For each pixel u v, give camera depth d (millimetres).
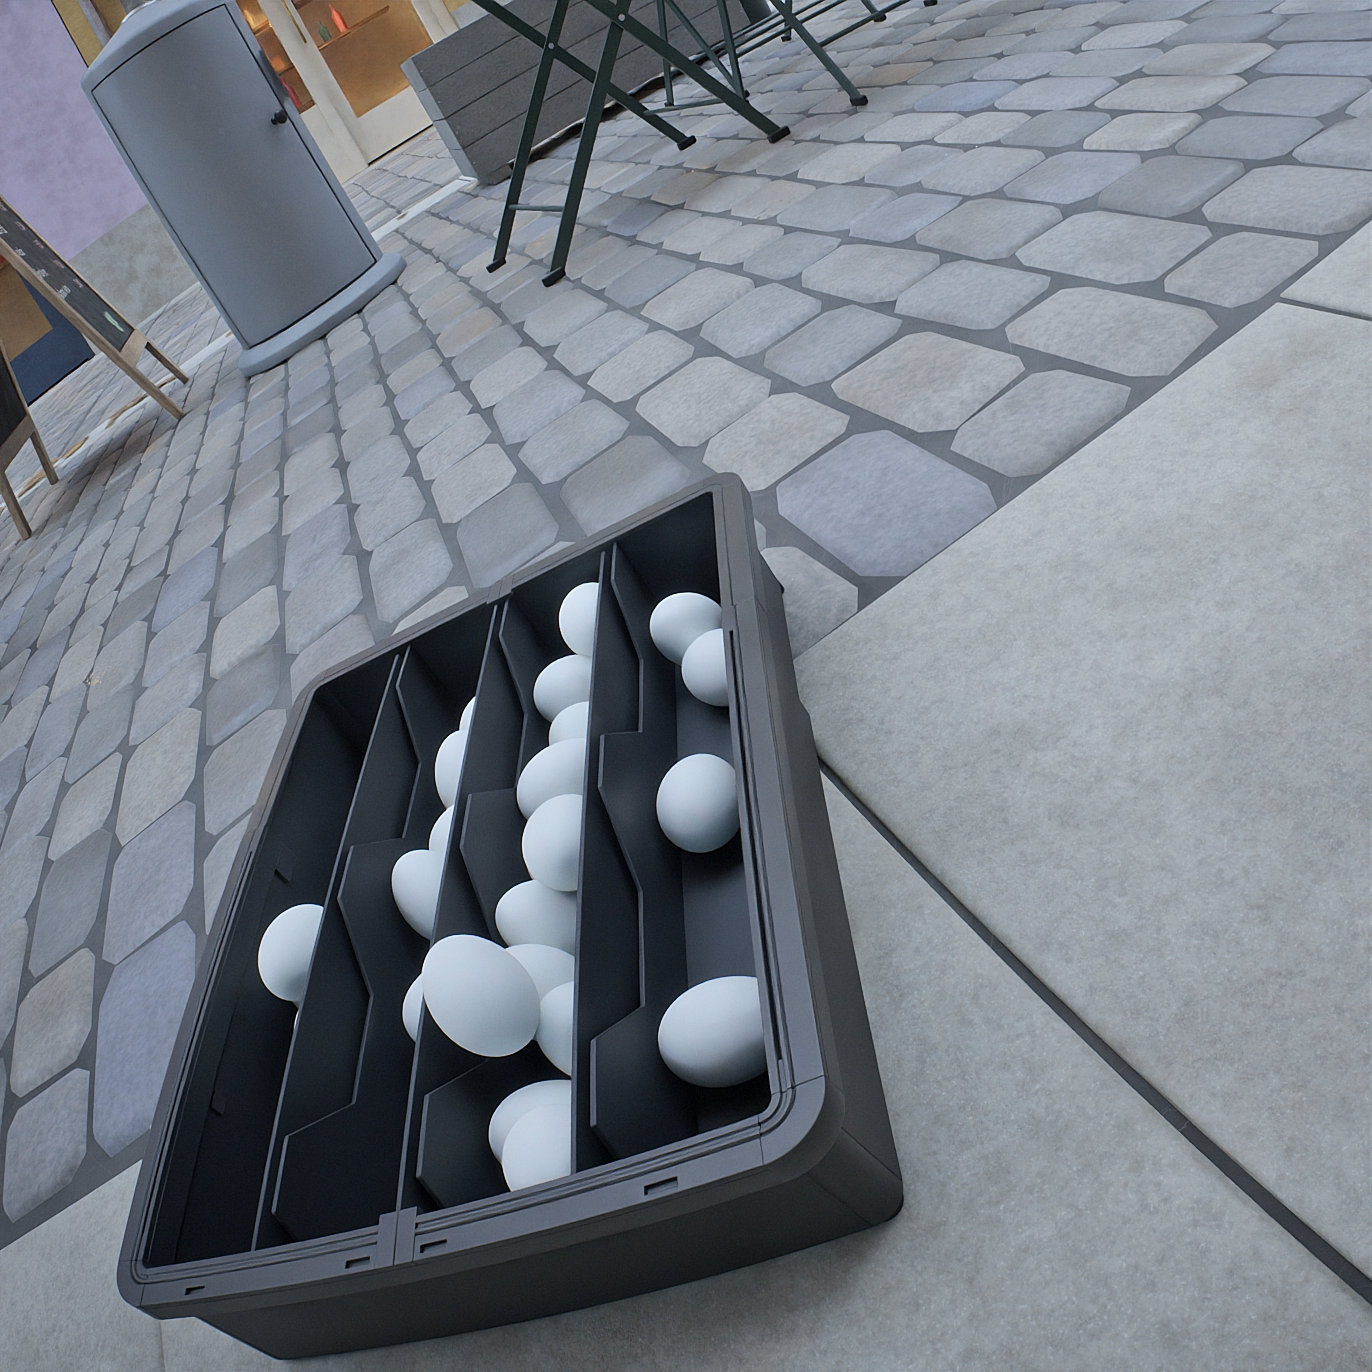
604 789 493
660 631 634
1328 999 359
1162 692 516
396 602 959
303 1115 398
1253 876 415
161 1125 394
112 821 862
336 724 696
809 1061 327
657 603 705
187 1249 357
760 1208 330
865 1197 340
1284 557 554
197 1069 426
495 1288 336
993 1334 303
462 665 704
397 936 524
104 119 2036
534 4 2863
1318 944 379
